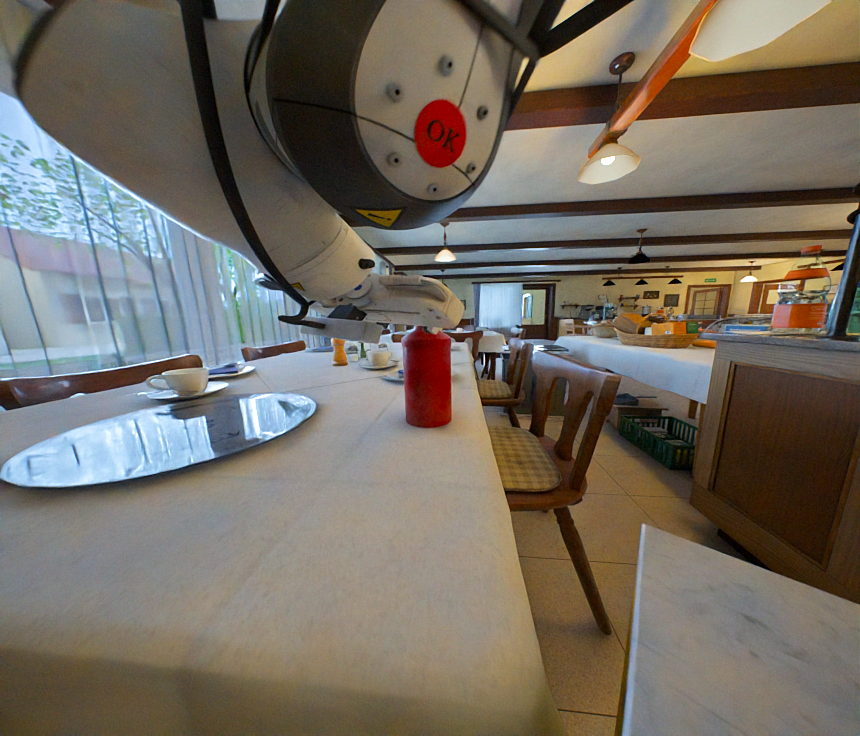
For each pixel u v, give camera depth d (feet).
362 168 0.335
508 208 10.218
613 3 0.288
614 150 4.608
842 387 1.863
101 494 0.873
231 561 0.622
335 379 2.514
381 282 0.797
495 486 0.896
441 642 0.460
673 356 3.729
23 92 0.338
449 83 0.296
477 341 8.508
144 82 0.360
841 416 1.869
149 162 0.408
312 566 0.606
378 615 0.504
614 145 4.686
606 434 5.519
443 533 0.694
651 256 19.318
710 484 2.841
